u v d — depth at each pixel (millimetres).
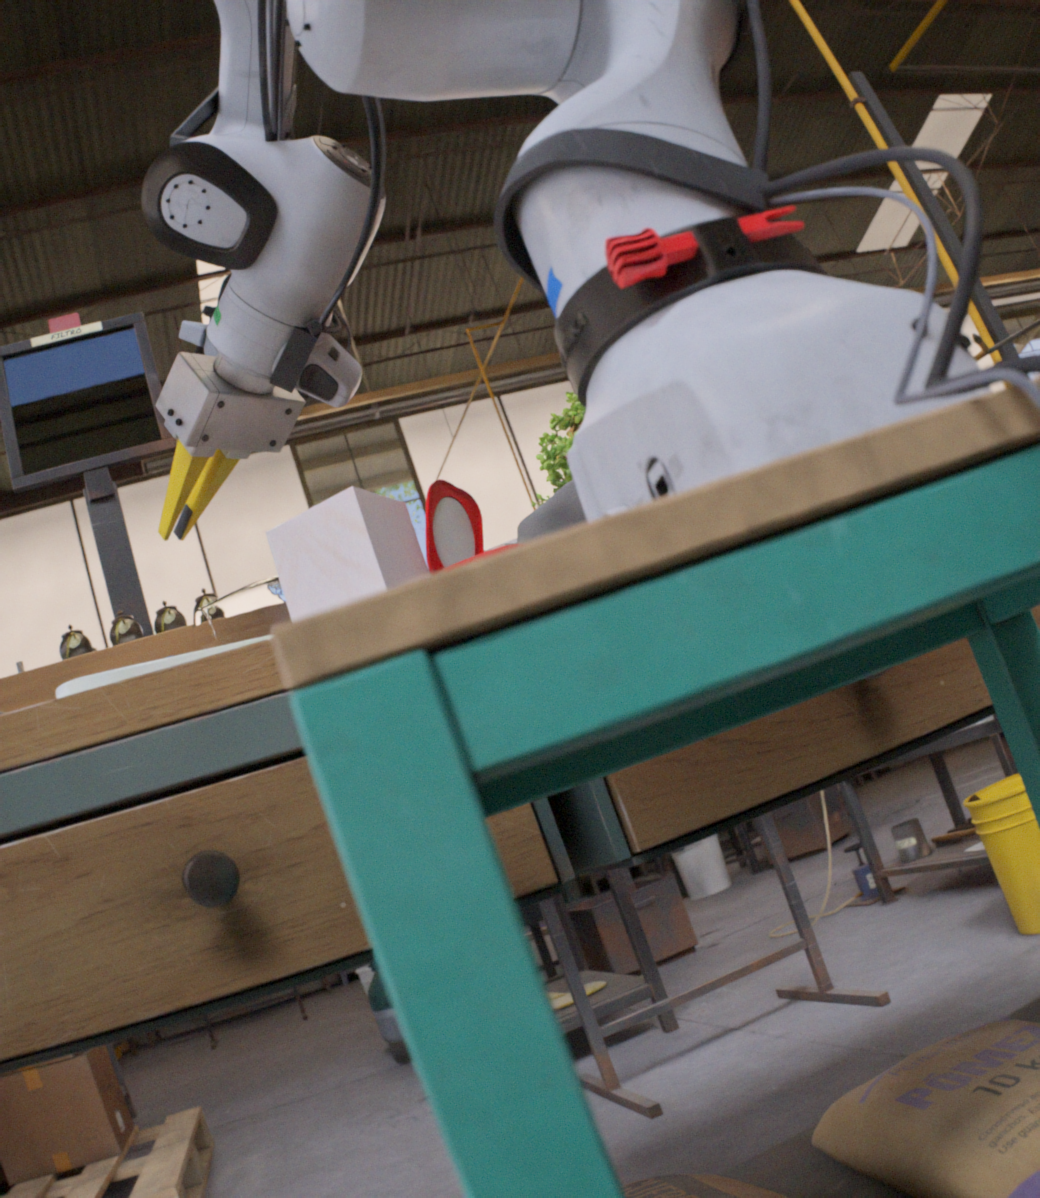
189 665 660
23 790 612
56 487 9305
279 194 762
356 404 8109
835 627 253
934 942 2787
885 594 255
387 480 11422
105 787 625
